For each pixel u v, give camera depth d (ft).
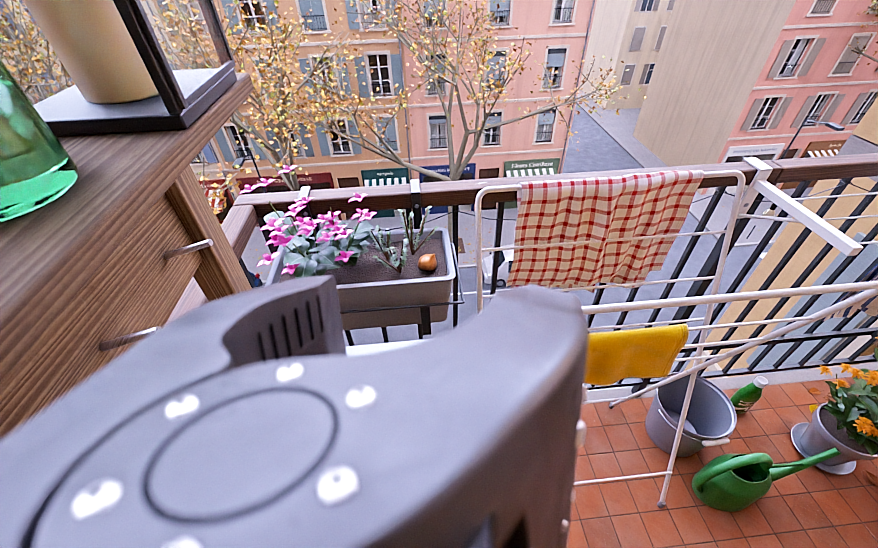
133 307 1.239
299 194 2.726
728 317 16.445
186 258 1.540
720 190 3.051
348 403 0.192
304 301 0.385
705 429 4.643
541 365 0.218
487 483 0.167
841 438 4.224
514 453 0.183
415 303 2.642
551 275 3.220
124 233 0.712
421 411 0.185
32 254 0.595
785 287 13.749
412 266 2.675
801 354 13.104
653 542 3.964
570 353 0.237
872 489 4.288
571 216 2.832
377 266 2.682
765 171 2.876
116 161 0.832
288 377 0.213
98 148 0.885
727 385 5.334
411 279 2.480
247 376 0.218
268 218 2.474
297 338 0.380
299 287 0.389
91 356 1.070
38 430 0.183
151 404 0.200
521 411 0.186
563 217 2.866
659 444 4.621
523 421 0.185
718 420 4.450
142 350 0.251
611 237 3.030
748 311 4.174
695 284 3.877
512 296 0.352
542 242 2.975
